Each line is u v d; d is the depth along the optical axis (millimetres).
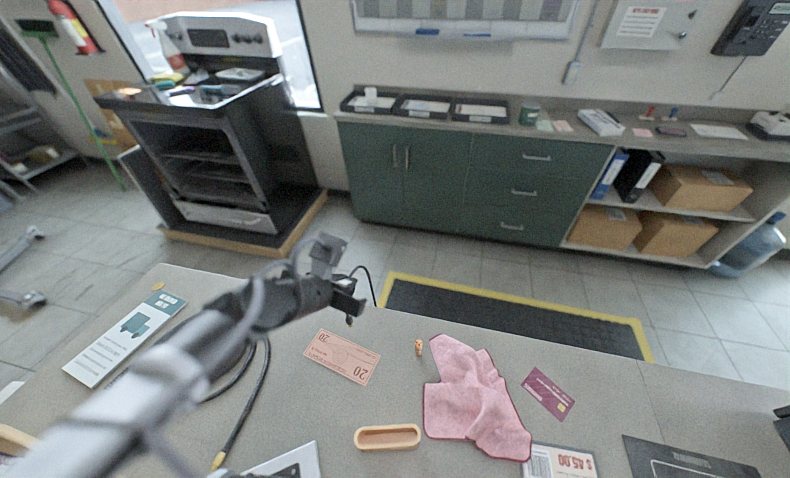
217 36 1620
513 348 595
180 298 692
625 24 1238
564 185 1568
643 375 554
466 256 1987
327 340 610
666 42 1249
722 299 1716
